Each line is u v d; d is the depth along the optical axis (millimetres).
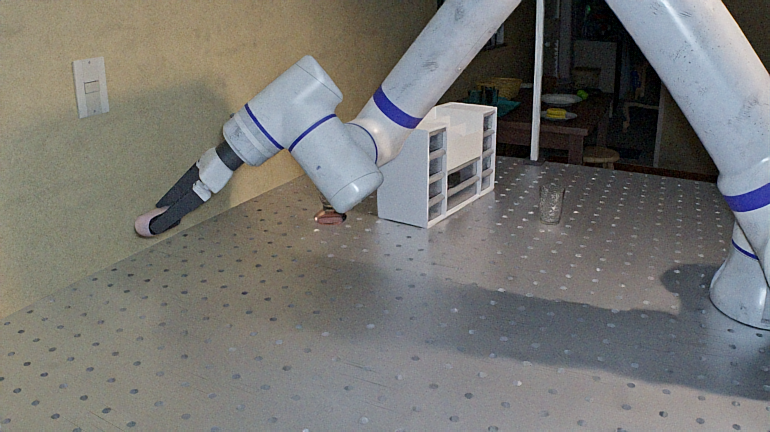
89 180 1193
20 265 1056
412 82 1000
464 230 1300
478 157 1467
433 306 981
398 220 1348
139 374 789
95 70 1154
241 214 1412
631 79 7828
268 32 1674
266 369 812
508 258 1157
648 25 688
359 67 2182
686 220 1332
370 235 1280
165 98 1361
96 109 1173
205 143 1511
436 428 692
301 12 1803
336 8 1980
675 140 4486
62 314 941
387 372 805
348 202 956
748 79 653
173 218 969
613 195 1515
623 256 1150
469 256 1169
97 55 1161
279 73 1753
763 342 818
